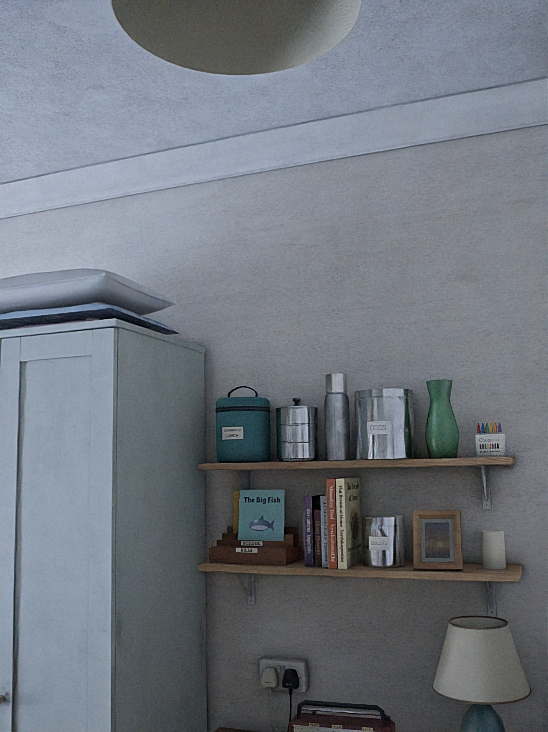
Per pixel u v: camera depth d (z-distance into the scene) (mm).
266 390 2352
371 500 2181
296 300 2355
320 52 953
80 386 1957
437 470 2122
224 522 2345
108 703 1795
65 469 1940
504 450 1922
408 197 2262
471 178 2197
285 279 2378
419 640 2077
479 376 2113
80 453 1930
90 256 2677
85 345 1959
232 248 2465
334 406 2129
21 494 1983
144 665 1948
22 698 1898
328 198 2360
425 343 2184
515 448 2051
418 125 2257
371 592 2145
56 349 1993
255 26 994
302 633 2204
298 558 2184
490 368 2105
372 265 2276
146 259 2585
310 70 2010
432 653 2059
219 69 994
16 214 2828
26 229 2806
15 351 2044
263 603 2262
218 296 2460
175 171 2566
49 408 1985
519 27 1814
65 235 2732
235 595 2299
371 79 2062
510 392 2076
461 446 2106
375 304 2256
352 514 2079
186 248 2531
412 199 2257
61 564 1907
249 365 2385
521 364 2075
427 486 2127
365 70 2014
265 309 2390
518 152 2155
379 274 2264
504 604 2007
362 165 2332
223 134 2393
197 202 2539
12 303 2209
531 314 2082
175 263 2539
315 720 1850
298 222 2388
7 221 2848
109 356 1926
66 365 1983
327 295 2318
